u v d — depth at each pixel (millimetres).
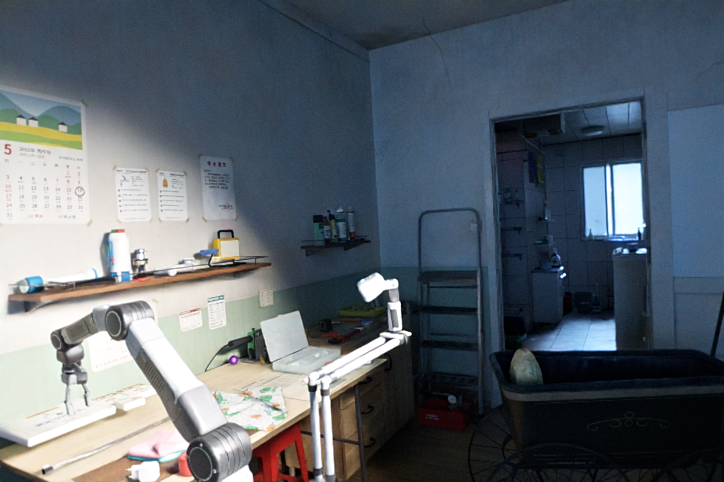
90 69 1728
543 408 1654
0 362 1446
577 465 1959
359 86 3525
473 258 3381
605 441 1666
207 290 2193
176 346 2031
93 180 1730
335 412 2384
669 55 2734
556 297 5508
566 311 6315
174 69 2062
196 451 887
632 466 1919
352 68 3441
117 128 1819
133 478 1183
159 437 1395
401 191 3618
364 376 1970
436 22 3211
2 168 1467
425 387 3620
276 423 1500
